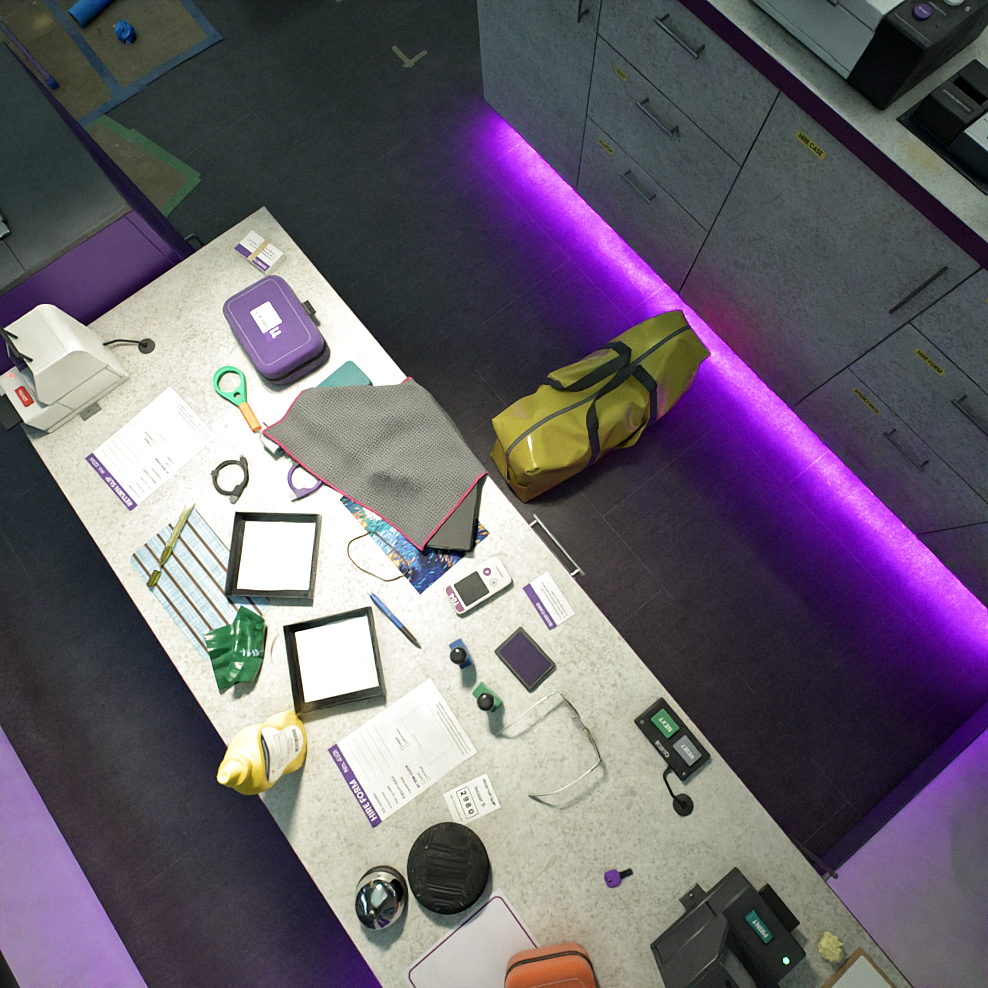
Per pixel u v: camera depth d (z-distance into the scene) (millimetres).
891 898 1340
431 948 774
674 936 746
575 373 1631
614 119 1560
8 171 902
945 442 1355
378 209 2083
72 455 940
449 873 755
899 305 1179
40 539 1866
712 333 1938
